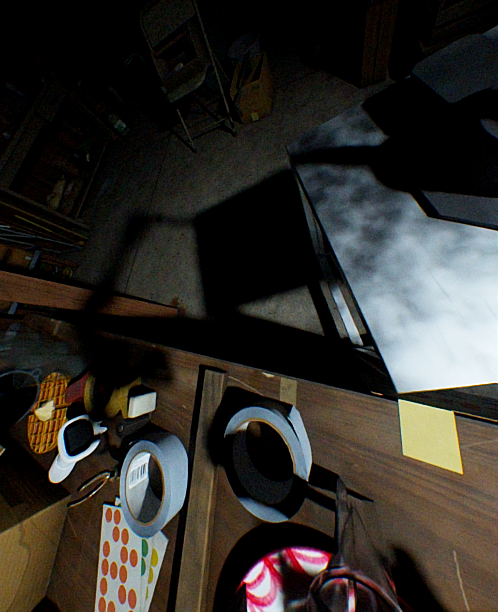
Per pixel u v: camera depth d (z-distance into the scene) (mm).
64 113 2547
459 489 202
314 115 1384
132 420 357
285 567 226
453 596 184
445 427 219
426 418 227
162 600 285
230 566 264
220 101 1984
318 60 1475
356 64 1359
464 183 267
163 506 284
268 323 1074
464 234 262
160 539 311
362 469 237
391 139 345
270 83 1577
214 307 1259
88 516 382
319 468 255
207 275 1365
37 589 361
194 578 262
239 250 1310
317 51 1430
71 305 780
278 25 1947
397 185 318
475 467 202
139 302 1050
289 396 295
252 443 298
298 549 225
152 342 451
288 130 1450
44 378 593
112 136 2623
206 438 311
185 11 1284
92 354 528
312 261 1072
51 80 2037
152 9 1321
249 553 259
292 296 1062
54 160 2623
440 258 265
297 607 218
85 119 2587
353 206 339
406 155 326
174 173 1949
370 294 288
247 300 1172
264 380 318
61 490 422
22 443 544
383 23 1007
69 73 2575
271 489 256
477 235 255
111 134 2615
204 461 302
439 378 231
